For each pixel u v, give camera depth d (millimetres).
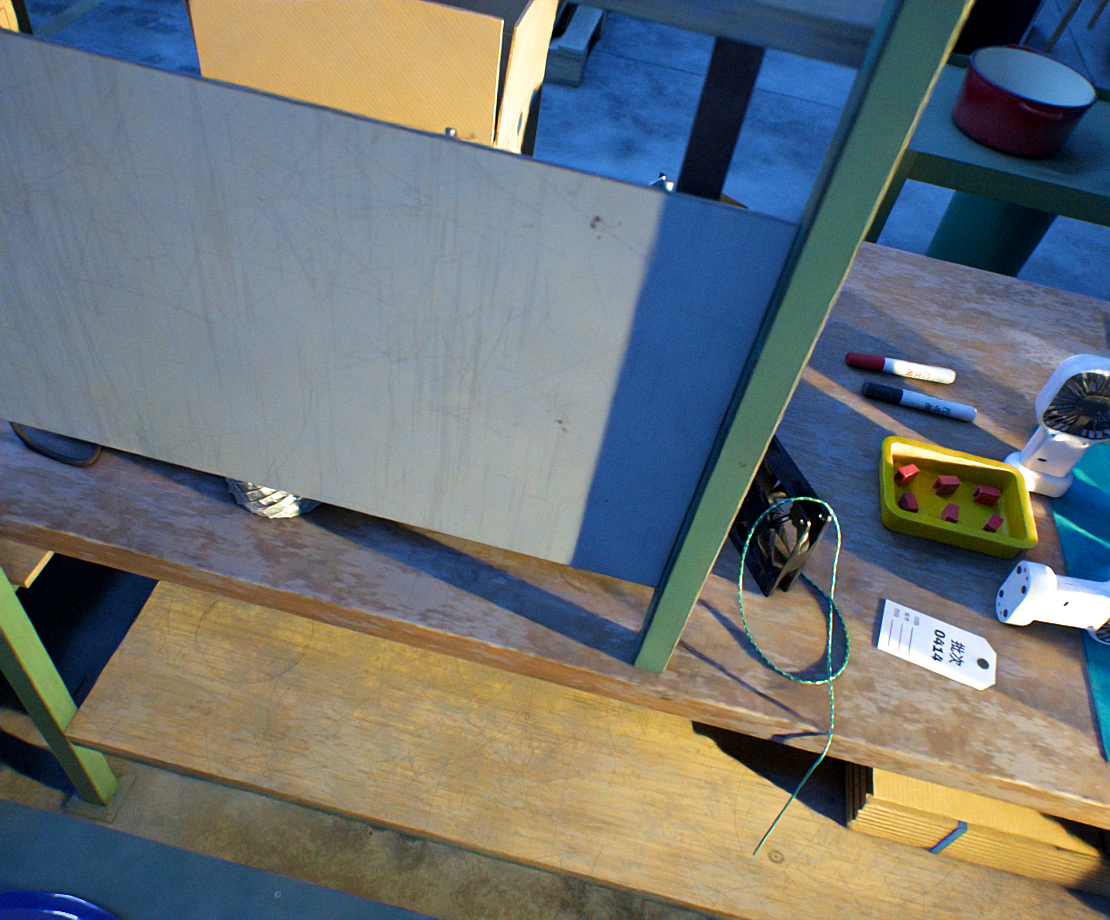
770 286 513
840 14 422
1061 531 987
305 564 822
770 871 1267
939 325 1215
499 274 546
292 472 727
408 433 665
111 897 621
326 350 621
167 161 537
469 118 972
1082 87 1723
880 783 1258
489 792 1285
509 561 857
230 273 589
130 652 1347
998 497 982
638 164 3052
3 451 857
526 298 555
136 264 601
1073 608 857
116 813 1447
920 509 976
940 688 831
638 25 3820
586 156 3037
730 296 523
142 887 628
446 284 560
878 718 801
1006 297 1284
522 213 512
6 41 502
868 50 421
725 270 512
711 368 564
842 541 934
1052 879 1304
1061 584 852
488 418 636
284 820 1481
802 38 430
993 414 1106
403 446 676
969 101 1697
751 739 1398
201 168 535
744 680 807
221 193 545
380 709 1344
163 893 628
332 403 658
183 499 850
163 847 647
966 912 1269
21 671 1128
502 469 672
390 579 824
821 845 1303
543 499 687
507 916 1433
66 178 561
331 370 634
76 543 816
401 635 815
